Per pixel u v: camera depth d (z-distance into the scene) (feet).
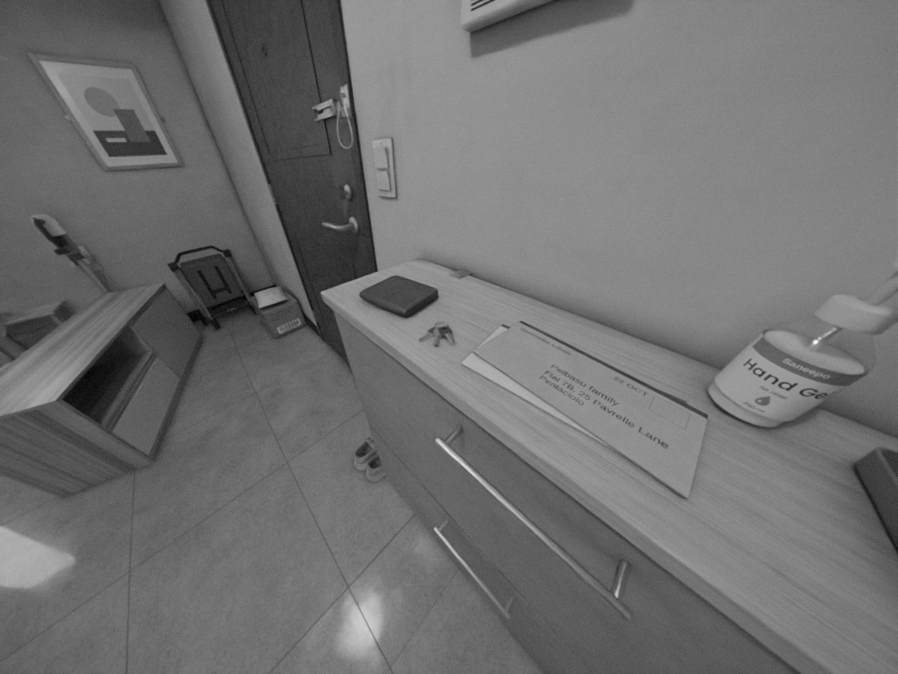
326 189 2.627
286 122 2.624
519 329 1.096
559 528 0.789
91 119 4.327
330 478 3.468
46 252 4.620
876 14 0.450
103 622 2.252
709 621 0.508
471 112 1.178
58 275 4.854
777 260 0.699
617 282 1.055
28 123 3.892
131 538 2.832
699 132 0.703
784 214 0.654
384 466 2.927
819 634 0.366
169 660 2.079
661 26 0.661
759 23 0.551
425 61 1.220
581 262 1.129
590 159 0.931
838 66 0.505
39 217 4.162
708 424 0.701
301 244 4.137
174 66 4.758
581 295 1.196
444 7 1.041
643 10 0.671
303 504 3.188
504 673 2.041
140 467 3.542
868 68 0.481
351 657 2.128
